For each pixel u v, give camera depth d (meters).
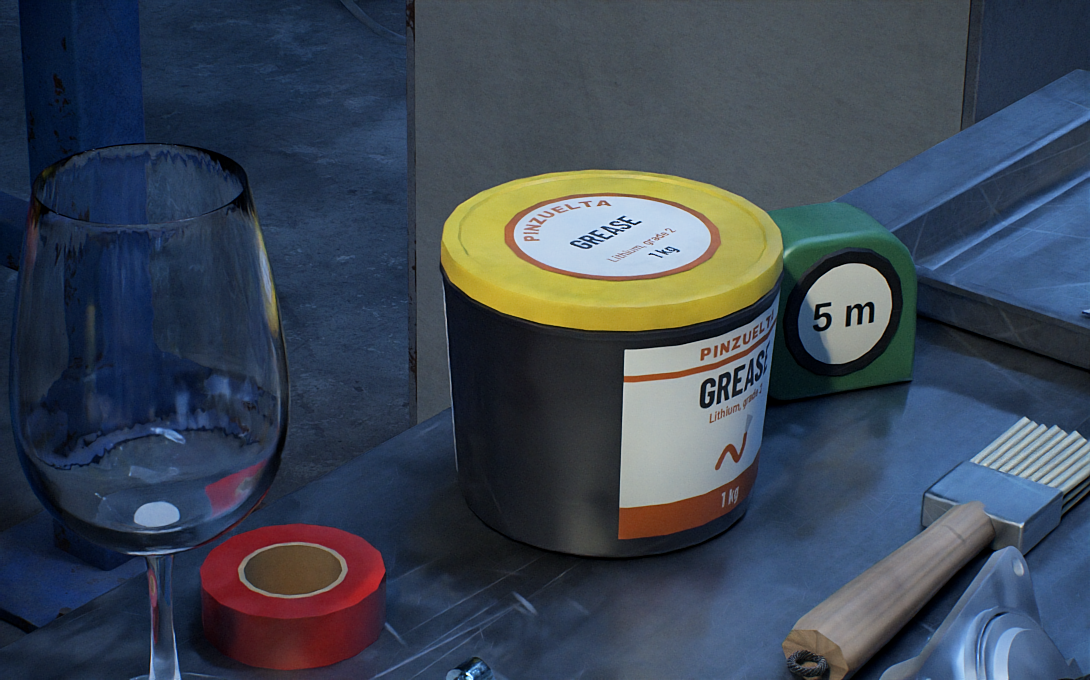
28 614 2.608
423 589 0.975
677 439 0.975
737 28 2.292
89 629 0.948
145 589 0.973
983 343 1.163
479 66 2.491
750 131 2.317
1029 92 2.234
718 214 1.022
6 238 2.643
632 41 2.368
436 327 2.631
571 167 2.458
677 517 0.991
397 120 3.817
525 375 0.968
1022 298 1.143
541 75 2.447
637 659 0.936
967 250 1.243
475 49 2.488
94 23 2.474
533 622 0.956
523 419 0.977
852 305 1.099
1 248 2.653
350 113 3.839
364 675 0.924
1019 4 2.180
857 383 1.117
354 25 4.172
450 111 2.531
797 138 2.288
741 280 0.967
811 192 2.296
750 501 1.037
